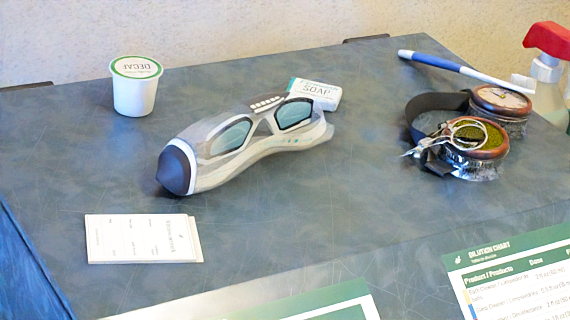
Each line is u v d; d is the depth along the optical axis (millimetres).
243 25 1265
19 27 1122
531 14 1505
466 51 1477
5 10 1104
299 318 872
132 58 1068
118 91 1049
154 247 884
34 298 889
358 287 905
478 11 1449
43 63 1157
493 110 1100
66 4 1135
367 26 1363
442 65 1198
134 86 1039
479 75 1164
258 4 1260
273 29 1290
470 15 1446
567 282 995
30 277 889
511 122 1104
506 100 1120
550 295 982
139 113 1059
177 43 1231
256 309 860
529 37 1277
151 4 1188
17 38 1127
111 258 865
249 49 1287
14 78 1149
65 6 1136
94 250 871
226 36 1261
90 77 1196
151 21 1199
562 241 1011
